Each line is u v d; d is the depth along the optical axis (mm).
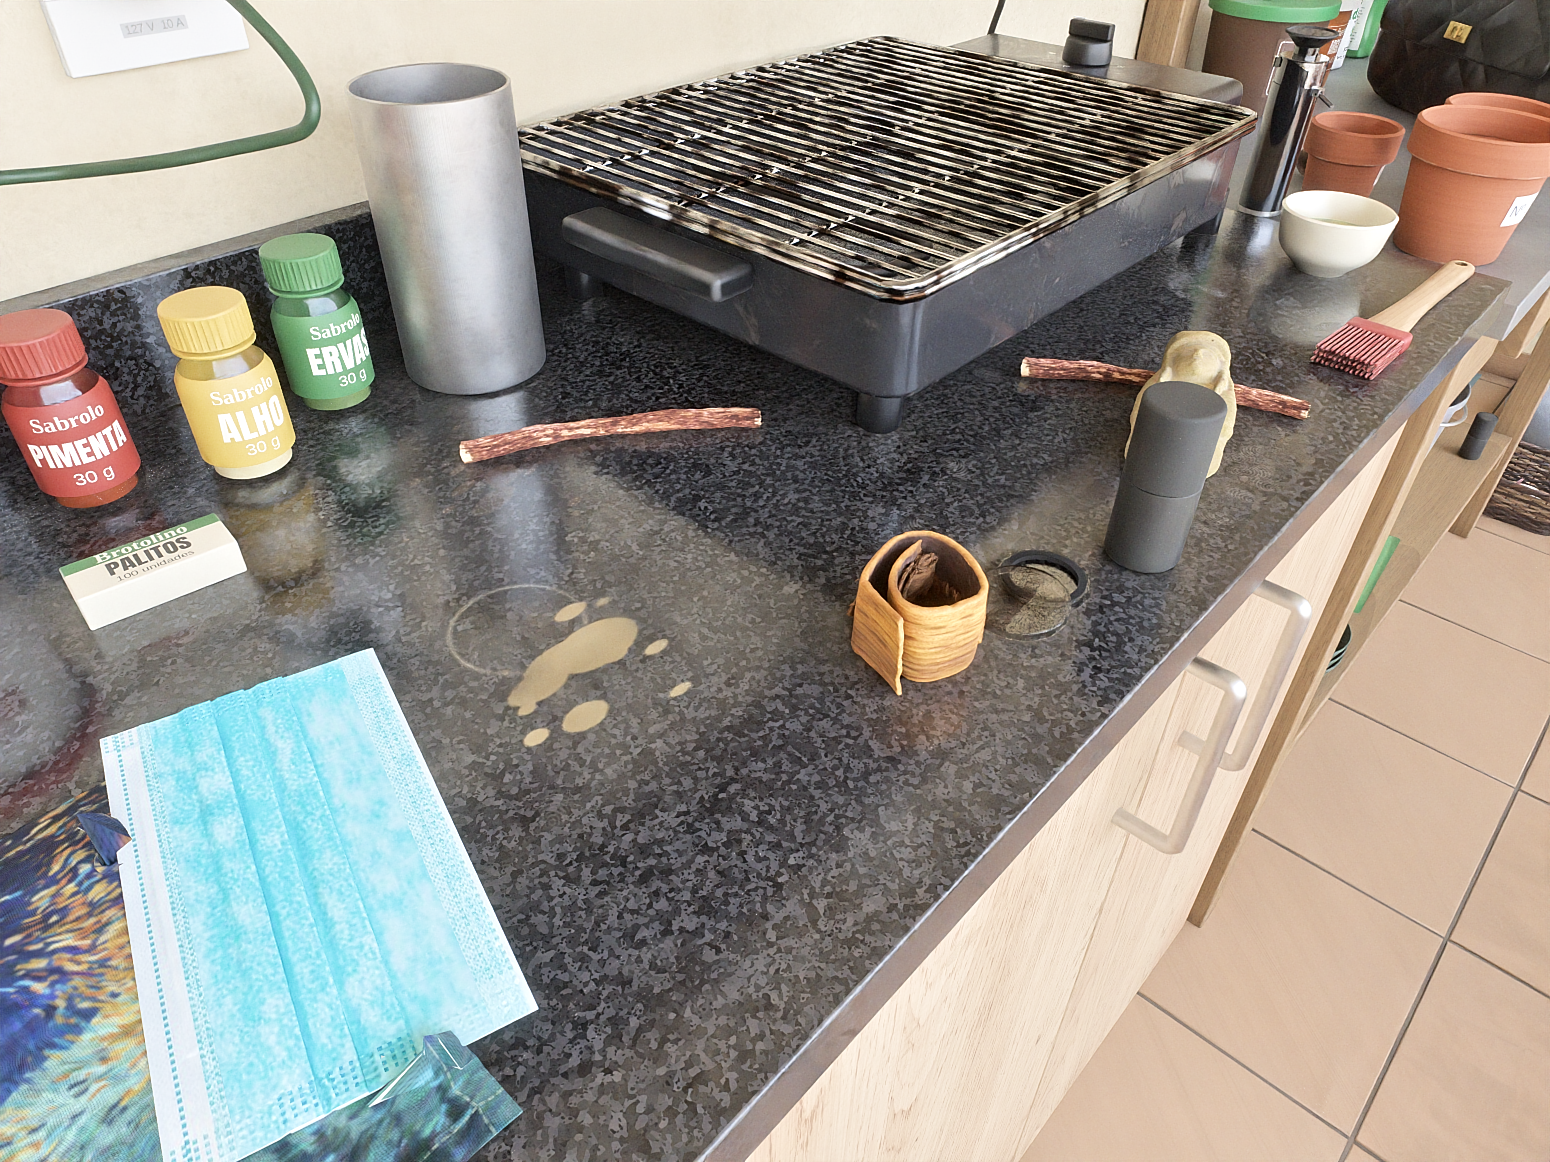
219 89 537
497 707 397
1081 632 434
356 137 512
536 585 454
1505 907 1386
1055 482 521
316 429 551
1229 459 539
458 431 551
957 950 480
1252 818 1224
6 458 518
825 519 494
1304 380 607
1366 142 911
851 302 498
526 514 494
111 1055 290
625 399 580
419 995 304
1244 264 739
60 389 491
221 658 416
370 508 496
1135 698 413
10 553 466
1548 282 893
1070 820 537
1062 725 393
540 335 596
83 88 494
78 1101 281
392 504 499
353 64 580
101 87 499
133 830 348
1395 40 1217
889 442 548
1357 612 1429
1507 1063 1223
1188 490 437
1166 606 448
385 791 362
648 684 408
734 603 446
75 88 492
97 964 311
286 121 567
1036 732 391
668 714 395
